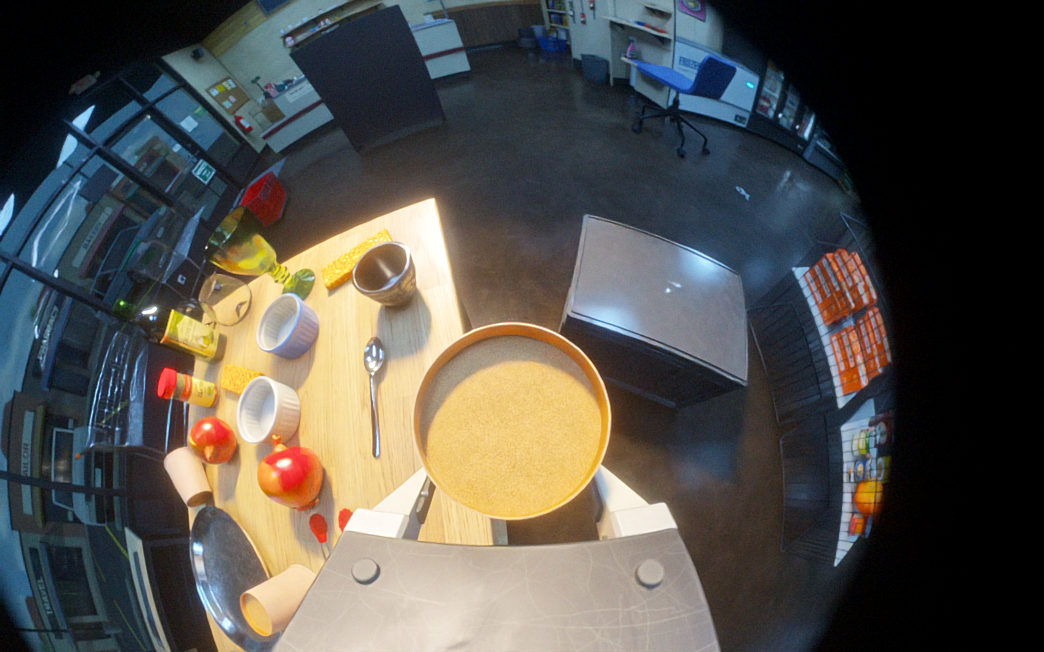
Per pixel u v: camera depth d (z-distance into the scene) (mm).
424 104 1552
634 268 582
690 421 751
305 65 1013
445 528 249
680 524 668
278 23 1334
